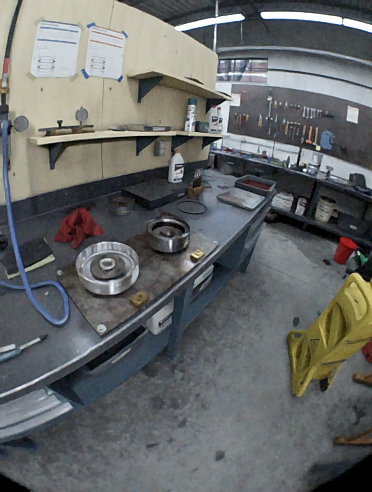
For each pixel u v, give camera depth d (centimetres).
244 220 88.6
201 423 54.1
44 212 78.4
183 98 127.4
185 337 110.6
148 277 49.8
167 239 57.4
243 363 89.9
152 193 97.1
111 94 86.2
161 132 94.3
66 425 40.9
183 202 103.4
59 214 79.4
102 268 45.8
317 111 269.0
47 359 24.3
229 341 107.0
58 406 28.3
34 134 64.9
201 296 123.9
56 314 35.2
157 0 247.4
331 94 239.8
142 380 79.2
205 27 349.6
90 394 54.4
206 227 80.3
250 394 68.4
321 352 60.4
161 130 95.2
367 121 205.3
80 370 65.4
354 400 34.6
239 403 63.8
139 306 39.7
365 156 226.5
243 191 125.2
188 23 236.6
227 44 336.4
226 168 437.8
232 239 75.7
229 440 41.5
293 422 42.0
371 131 205.0
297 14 132.8
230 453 33.1
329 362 55.2
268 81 313.9
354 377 51.0
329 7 131.1
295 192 344.1
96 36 65.7
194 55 119.4
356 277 58.7
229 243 74.1
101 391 57.3
